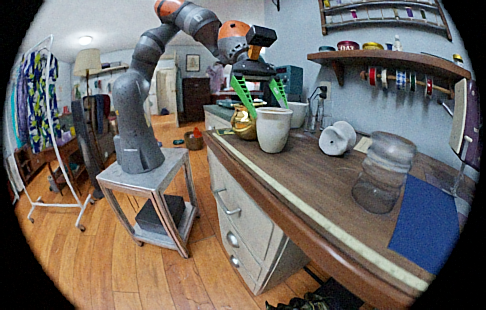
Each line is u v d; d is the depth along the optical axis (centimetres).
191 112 399.5
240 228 35.1
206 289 44.1
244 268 41.0
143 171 52.5
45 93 29.6
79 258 25.6
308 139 41.1
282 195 18.4
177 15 39.2
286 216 15.0
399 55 22.8
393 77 30.5
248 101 30.3
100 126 134.5
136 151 51.2
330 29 53.8
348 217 12.8
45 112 32.6
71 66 187.6
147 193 44.4
